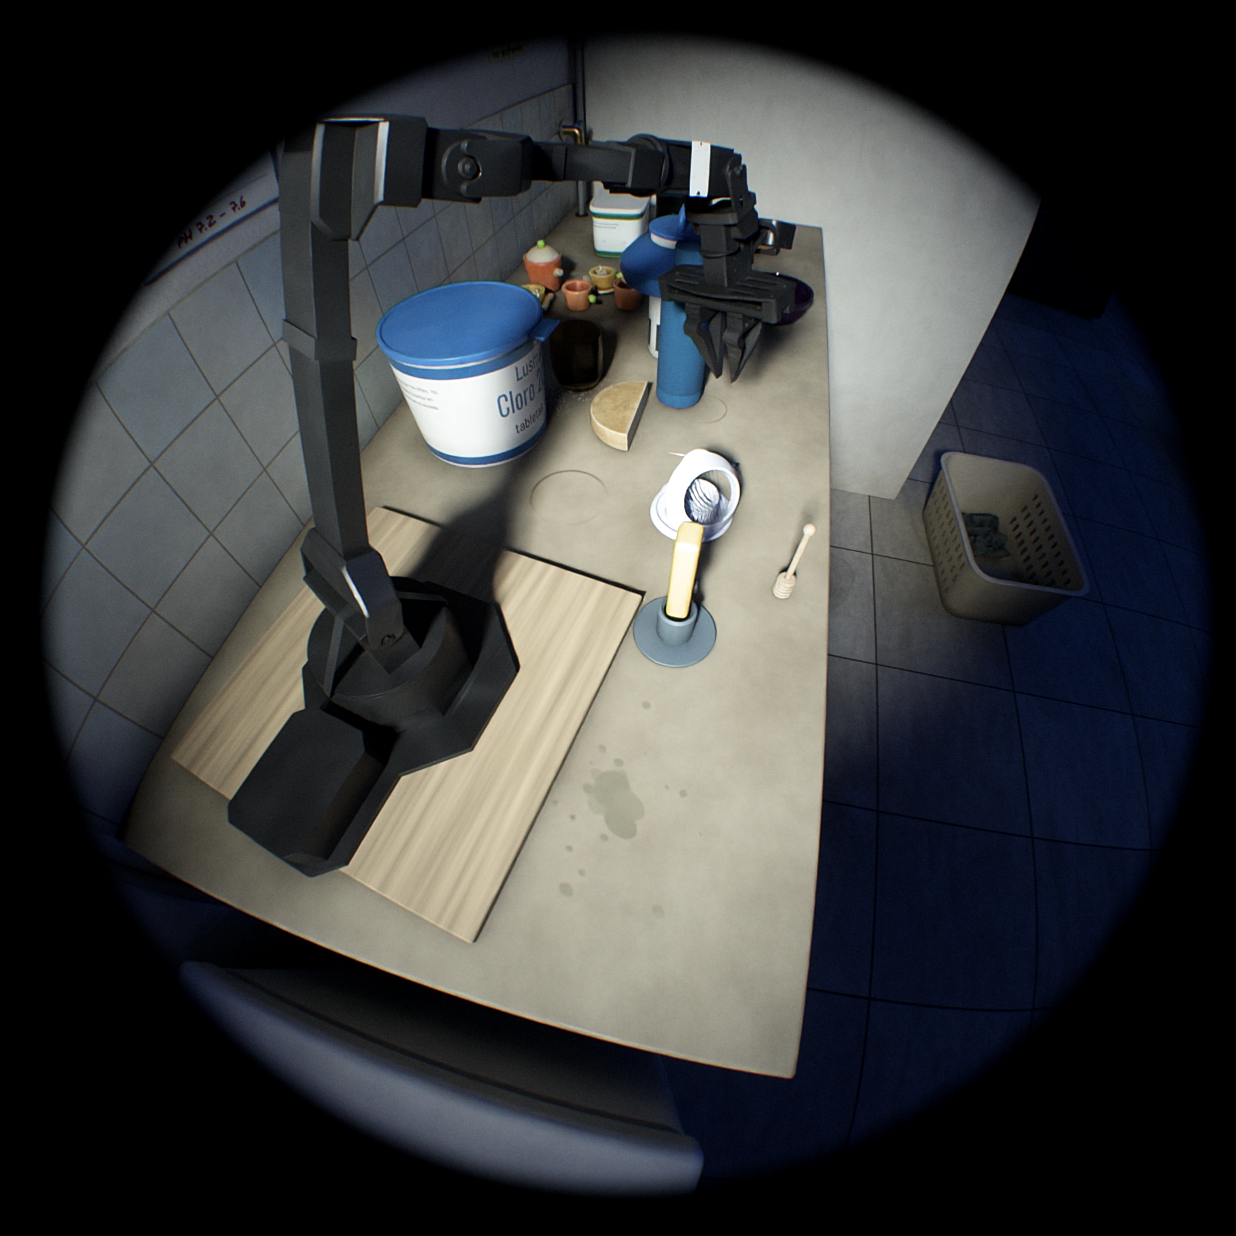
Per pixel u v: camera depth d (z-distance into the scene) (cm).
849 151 106.9
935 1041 100.0
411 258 70.7
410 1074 37.4
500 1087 41.5
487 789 44.5
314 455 30.6
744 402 77.7
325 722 42.0
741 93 101.7
